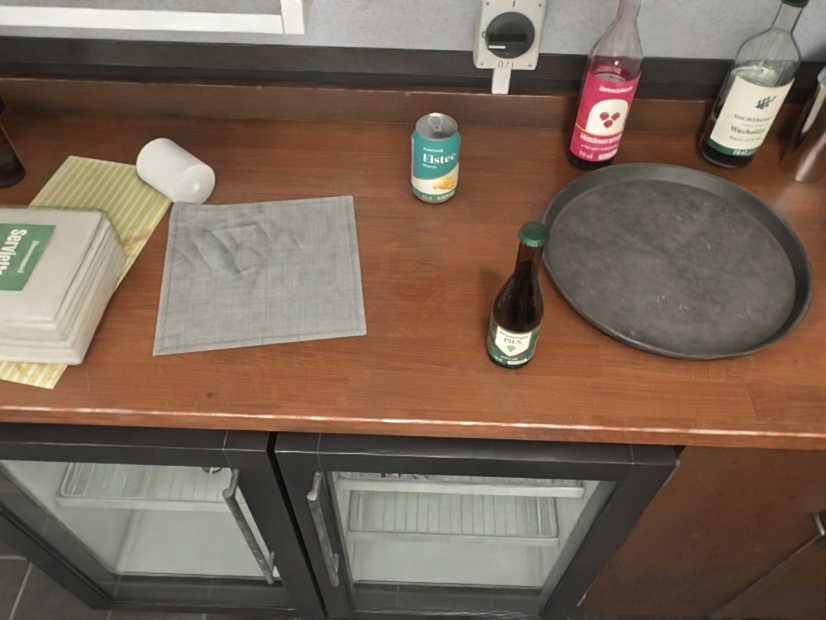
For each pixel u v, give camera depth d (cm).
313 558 108.7
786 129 107.7
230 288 87.2
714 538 106.2
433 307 86.1
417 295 87.2
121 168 100.9
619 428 76.0
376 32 99.0
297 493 88.7
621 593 130.0
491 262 91.0
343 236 93.3
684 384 79.6
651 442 78.0
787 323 84.0
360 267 90.0
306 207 96.7
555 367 80.8
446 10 96.1
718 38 98.2
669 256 91.6
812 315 86.3
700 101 104.2
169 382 78.5
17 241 78.6
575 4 94.9
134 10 58.4
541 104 105.4
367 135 107.2
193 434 80.5
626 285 88.3
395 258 91.1
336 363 80.6
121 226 93.6
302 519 95.7
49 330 73.9
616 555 113.6
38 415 77.2
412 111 107.1
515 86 105.3
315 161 103.1
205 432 80.7
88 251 80.0
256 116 108.7
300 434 80.7
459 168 102.7
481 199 98.5
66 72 105.7
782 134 108.5
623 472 81.0
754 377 80.4
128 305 85.4
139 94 106.1
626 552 112.3
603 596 131.8
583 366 80.9
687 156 105.4
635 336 83.3
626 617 149.1
